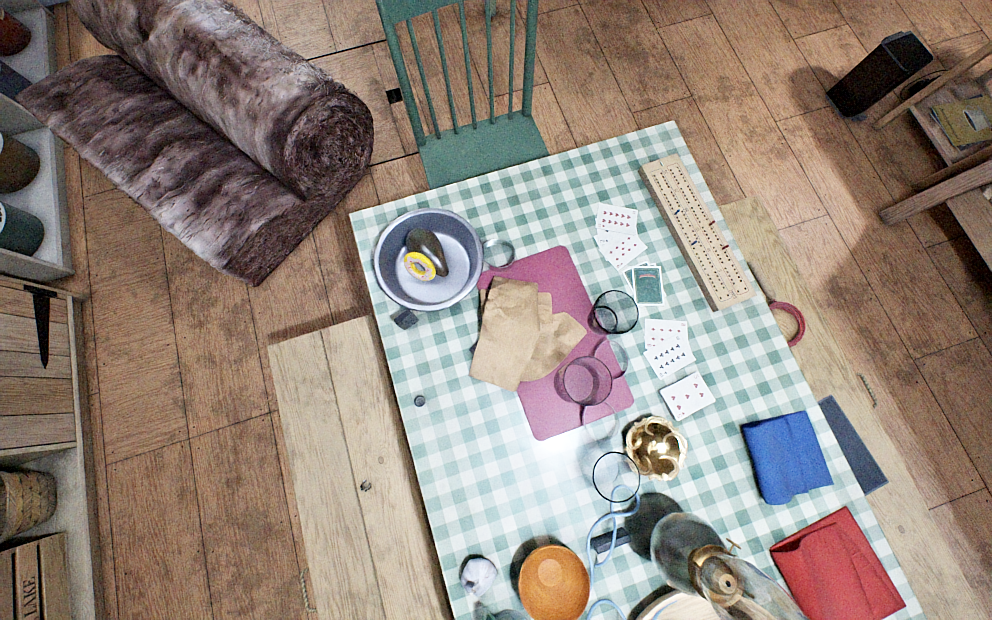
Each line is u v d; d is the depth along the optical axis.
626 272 0.759
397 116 1.721
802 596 0.603
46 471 1.297
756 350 0.724
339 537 0.919
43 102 1.442
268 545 1.317
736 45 1.815
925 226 1.600
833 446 0.684
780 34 1.831
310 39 1.818
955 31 1.837
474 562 0.613
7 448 1.133
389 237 0.718
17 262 1.380
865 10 1.866
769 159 1.673
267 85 1.218
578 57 1.797
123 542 1.319
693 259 0.745
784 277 1.073
